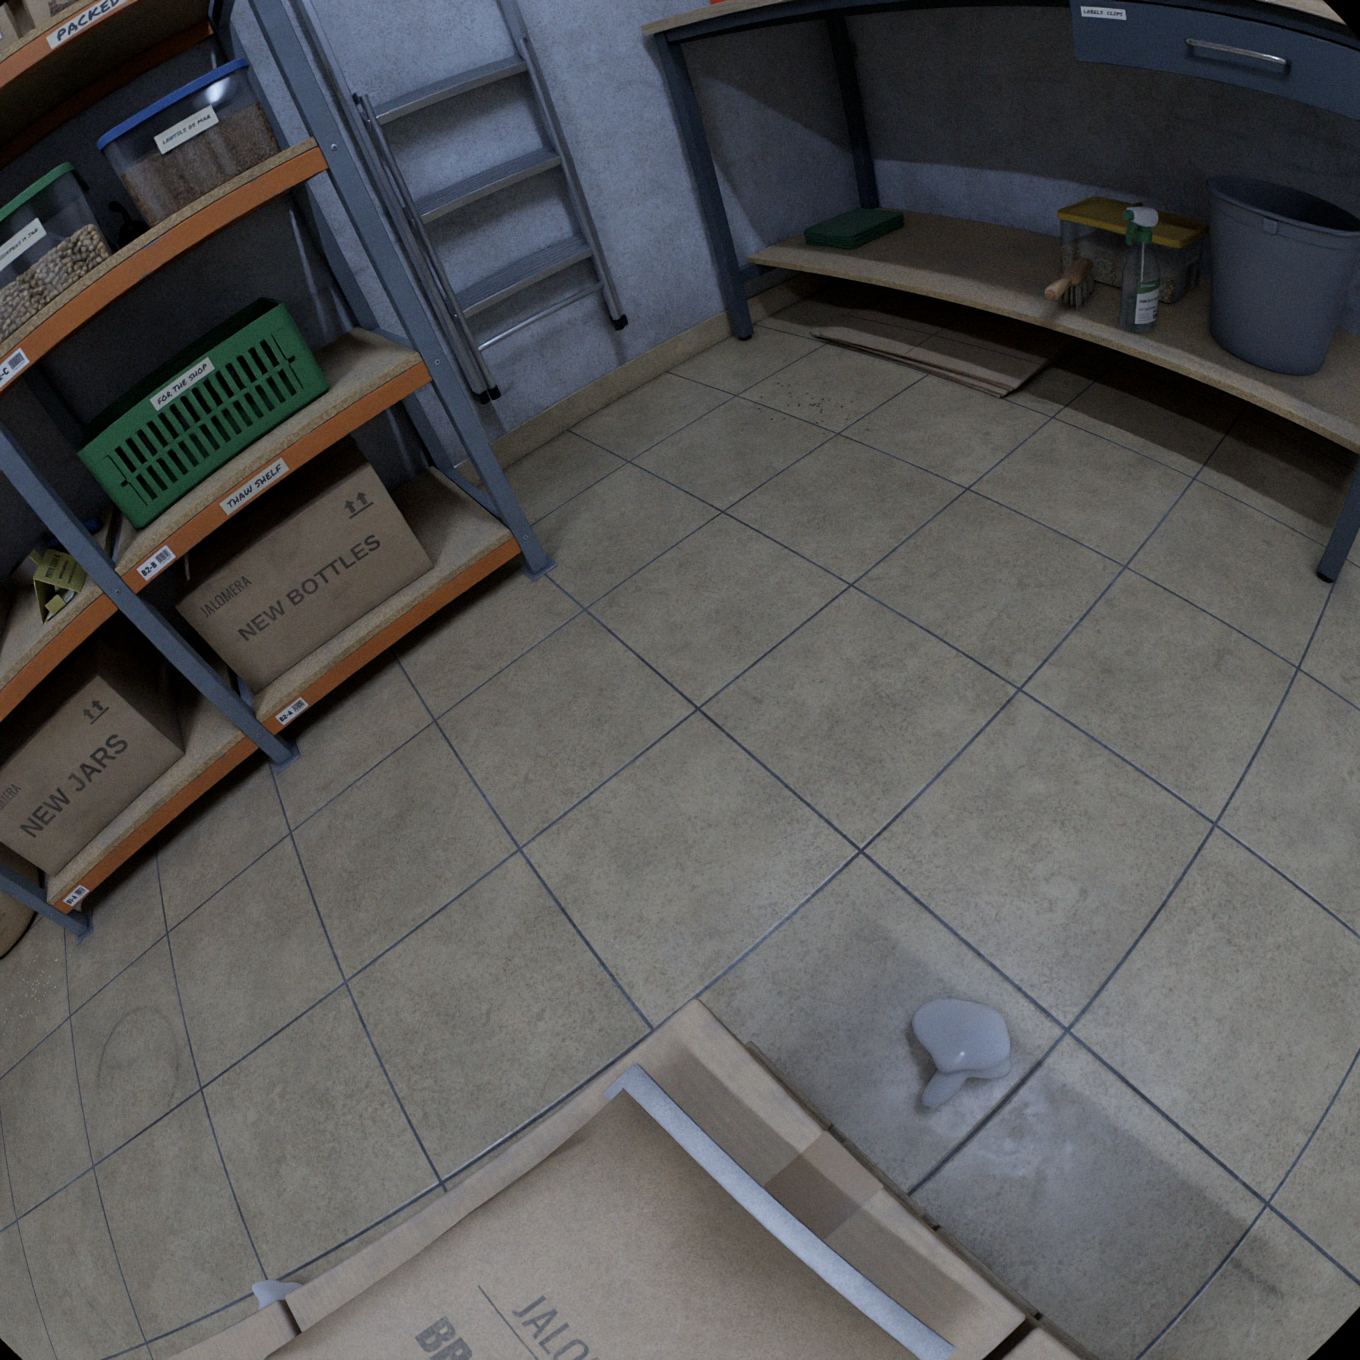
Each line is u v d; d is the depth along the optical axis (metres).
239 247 1.042
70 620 0.831
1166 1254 0.419
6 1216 0.652
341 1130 0.733
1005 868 0.753
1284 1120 0.451
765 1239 0.273
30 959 1.054
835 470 1.318
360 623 1.210
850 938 0.757
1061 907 0.701
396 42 0.965
